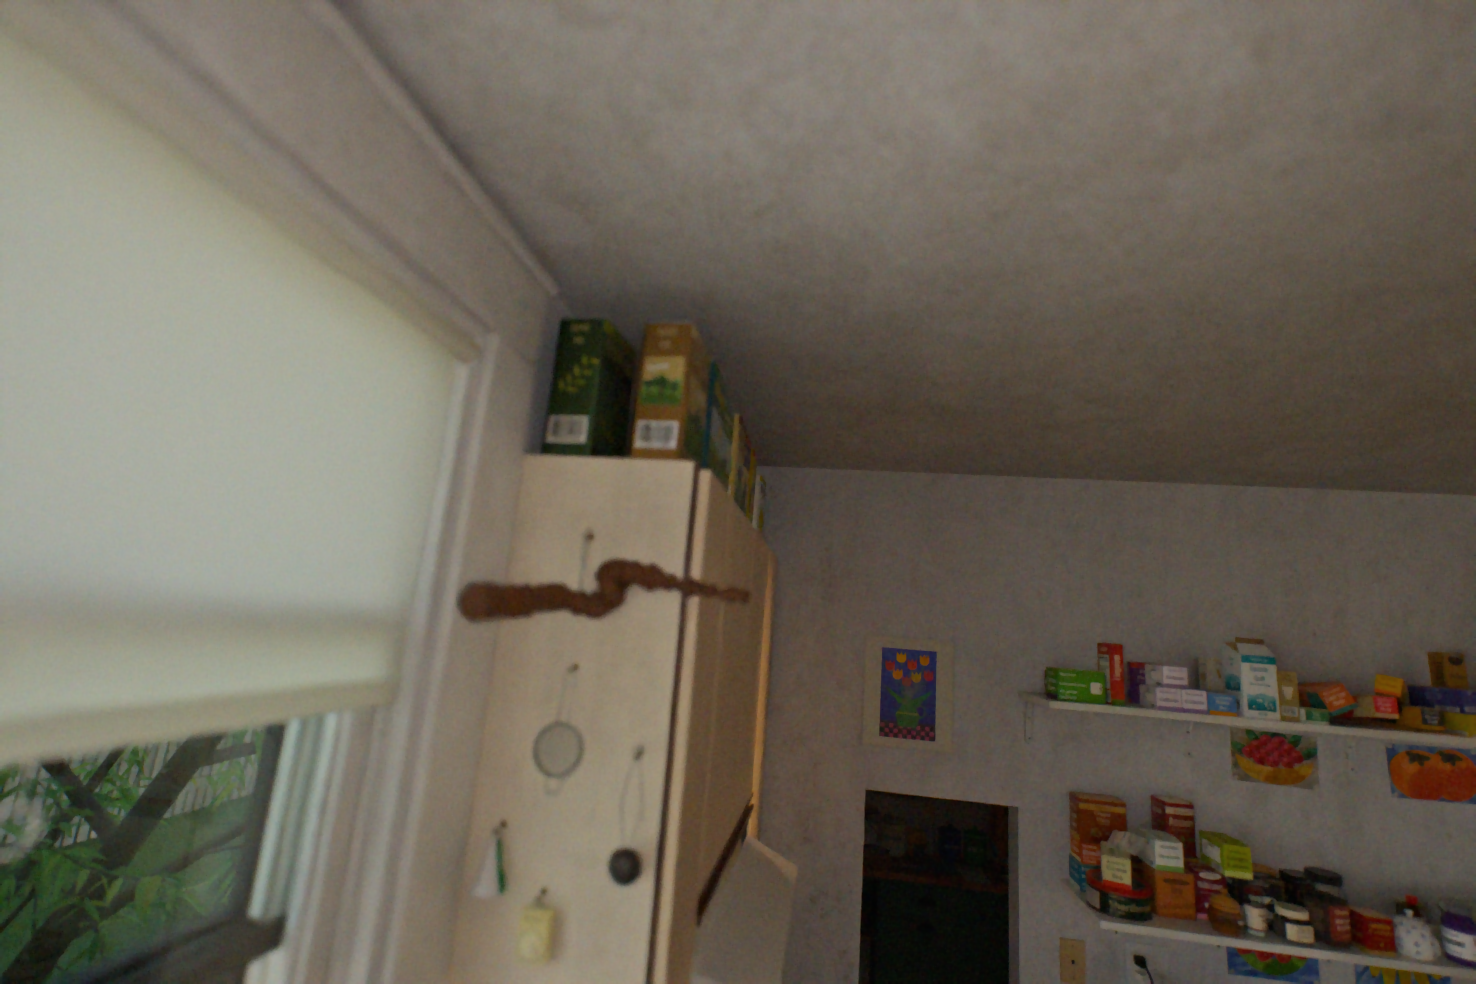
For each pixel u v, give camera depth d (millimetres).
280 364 640
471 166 859
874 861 3653
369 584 776
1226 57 620
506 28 650
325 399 697
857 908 1998
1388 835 1852
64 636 471
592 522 1026
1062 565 2125
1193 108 681
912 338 1252
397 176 734
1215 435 1654
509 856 937
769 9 608
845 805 2064
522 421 1052
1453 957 1565
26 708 450
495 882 903
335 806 777
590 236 998
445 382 905
